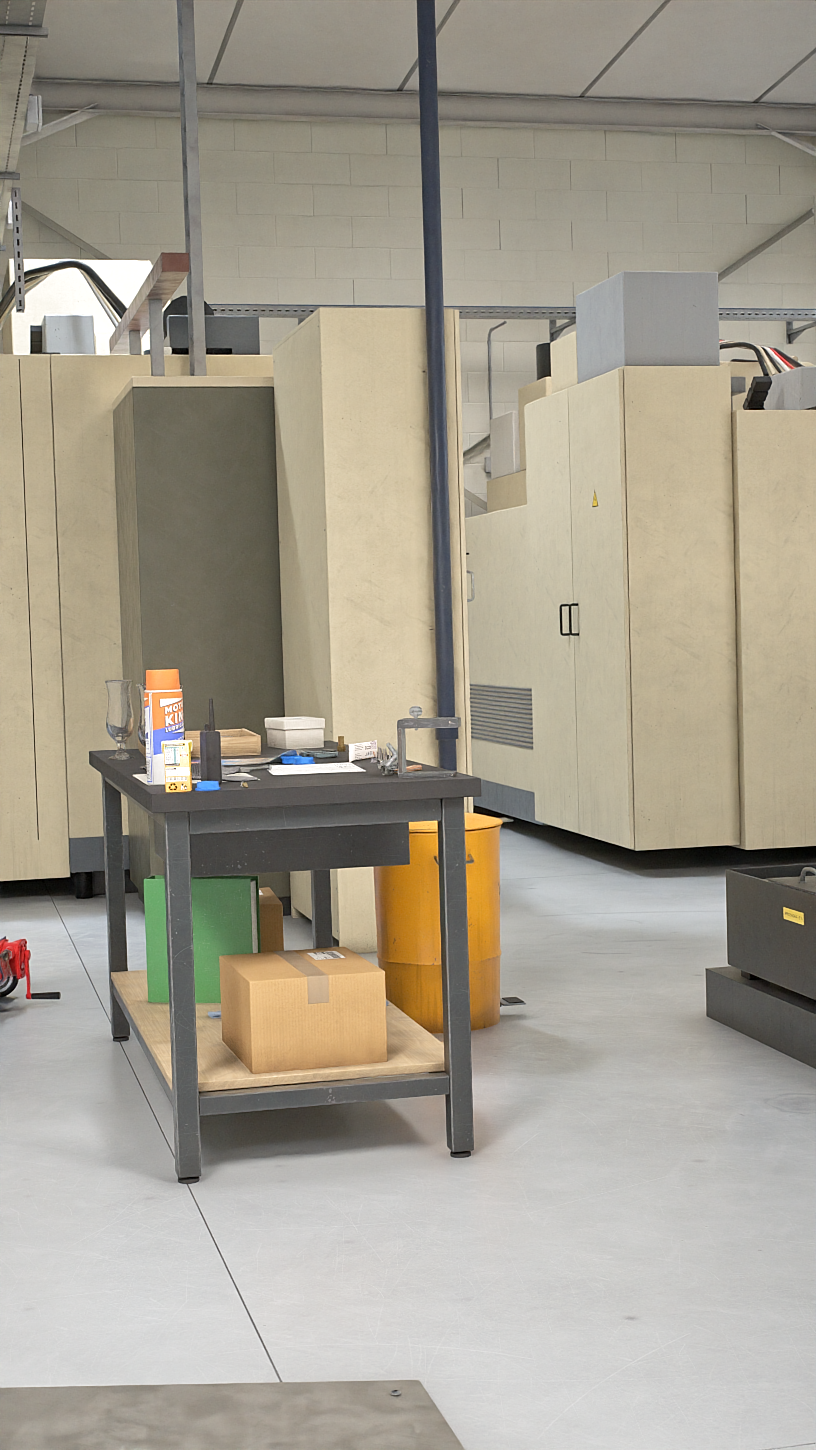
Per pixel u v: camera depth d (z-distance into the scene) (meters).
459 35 11.476
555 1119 4.526
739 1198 3.871
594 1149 4.260
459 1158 4.221
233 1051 4.401
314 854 4.622
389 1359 3.078
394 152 12.774
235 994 4.346
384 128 12.751
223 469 7.694
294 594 7.452
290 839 4.607
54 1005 6.106
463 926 4.199
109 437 8.476
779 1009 5.144
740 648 8.727
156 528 7.644
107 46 11.373
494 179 12.937
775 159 13.387
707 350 8.722
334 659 6.836
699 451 8.681
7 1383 3.027
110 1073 5.138
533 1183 4.016
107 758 5.186
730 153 13.311
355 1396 2.895
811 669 8.797
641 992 6.028
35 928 7.726
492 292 12.967
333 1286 3.426
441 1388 2.955
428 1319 3.249
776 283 13.430
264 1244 3.671
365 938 6.905
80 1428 2.706
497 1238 3.665
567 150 13.044
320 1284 3.439
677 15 11.339
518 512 10.268
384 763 4.302
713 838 8.776
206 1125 4.568
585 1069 5.020
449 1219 3.791
